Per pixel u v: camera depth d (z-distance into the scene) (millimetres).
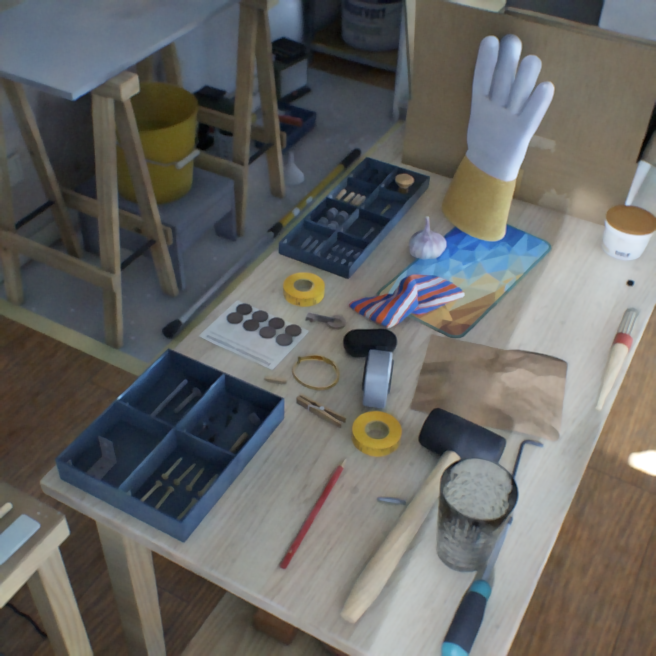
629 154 1342
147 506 949
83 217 2431
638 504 1924
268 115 2520
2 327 2275
